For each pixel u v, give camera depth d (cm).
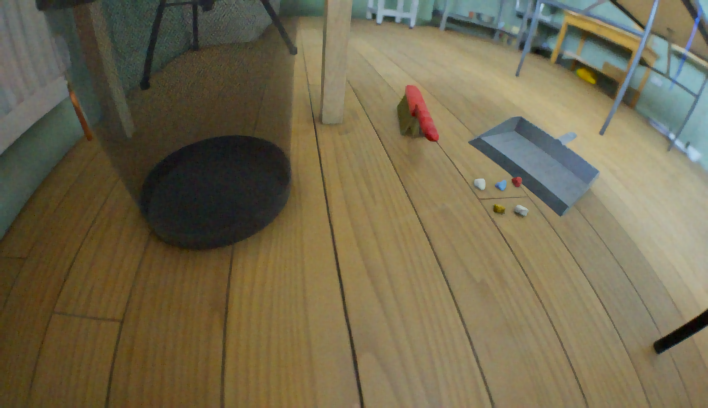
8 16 14.9
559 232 34.5
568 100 105.8
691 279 26.3
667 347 16.7
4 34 15.4
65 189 33.9
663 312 22.5
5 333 15.1
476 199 38.6
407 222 34.1
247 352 21.2
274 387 19.2
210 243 28.0
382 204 36.2
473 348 22.4
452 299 26.3
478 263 29.9
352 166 42.1
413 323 24.3
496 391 19.0
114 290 23.2
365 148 46.2
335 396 19.1
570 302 25.6
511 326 23.9
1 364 12.5
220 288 25.5
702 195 60.2
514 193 40.6
